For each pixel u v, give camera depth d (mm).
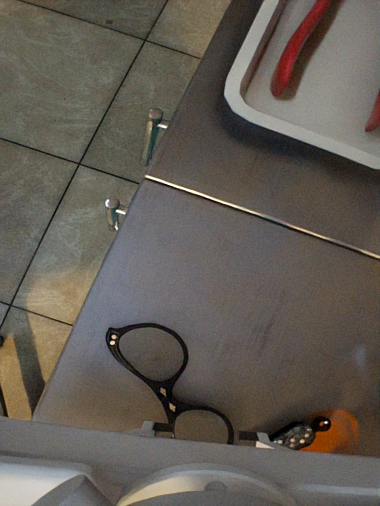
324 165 327
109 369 299
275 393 310
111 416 296
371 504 155
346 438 313
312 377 314
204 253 312
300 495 159
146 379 296
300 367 313
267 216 319
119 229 307
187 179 314
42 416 291
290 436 298
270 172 321
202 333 308
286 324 315
